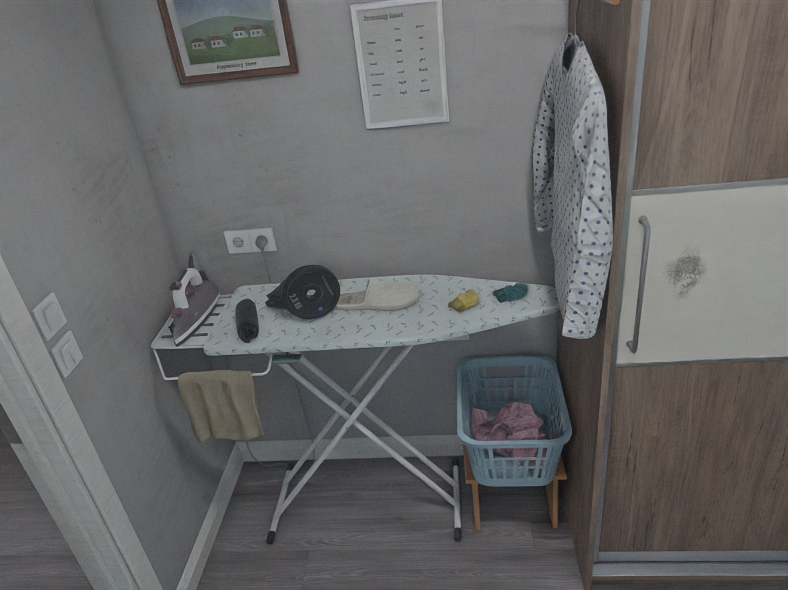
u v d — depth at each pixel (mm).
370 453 2505
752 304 1402
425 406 2375
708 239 1328
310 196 1959
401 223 1985
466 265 2047
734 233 1317
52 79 1511
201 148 1902
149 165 1943
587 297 1289
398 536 2171
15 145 1370
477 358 2202
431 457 2482
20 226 1370
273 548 2185
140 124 1876
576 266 1256
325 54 1734
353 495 2355
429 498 2302
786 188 1260
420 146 1850
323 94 1791
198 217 2025
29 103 1424
